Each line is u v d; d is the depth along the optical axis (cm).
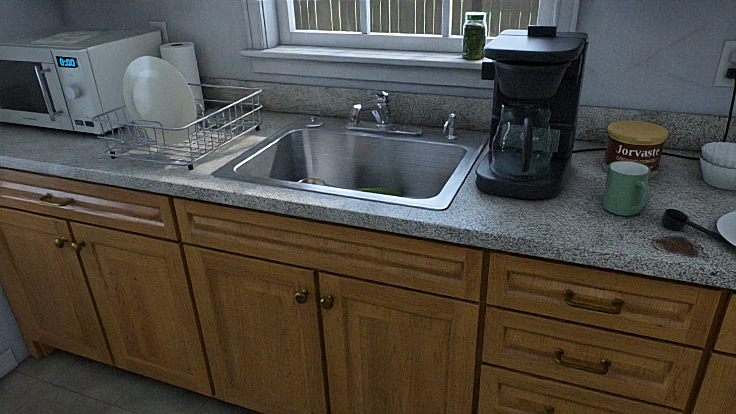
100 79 167.5
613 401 121.4
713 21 134.7
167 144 158.0
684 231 110.1
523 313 120.7
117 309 178.2
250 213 137.3
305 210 127.3
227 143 158.4
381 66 170.6
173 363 179.2
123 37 176.0
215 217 142.7
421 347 135.7
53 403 195.3
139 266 163.5
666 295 106.1
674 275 101.4
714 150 131.8
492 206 122.4
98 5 202.8
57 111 171.0
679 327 108.1
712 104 142.6
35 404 195.2
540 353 123.8
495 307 122.9
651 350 112.4
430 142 159.6
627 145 129.8
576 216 117.0
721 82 139.3
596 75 149.9
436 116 170.1
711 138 144.2
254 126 170.0
